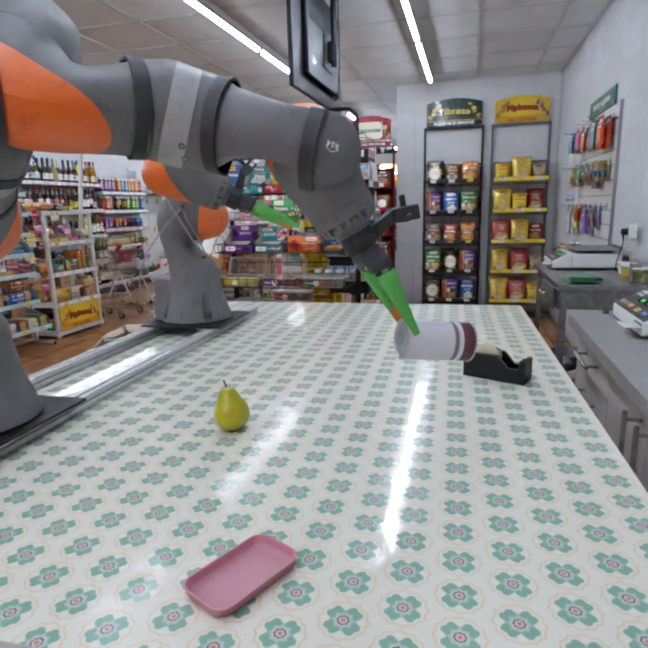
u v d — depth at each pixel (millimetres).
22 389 1001
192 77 693
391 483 814
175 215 1745
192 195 1292
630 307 1746
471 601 568
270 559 641
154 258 10175
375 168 3961
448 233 5982
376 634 528
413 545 664
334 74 3655
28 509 768
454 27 4177
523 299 5845
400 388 1234
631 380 1220
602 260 3064
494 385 1238
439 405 1124
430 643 515
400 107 6090
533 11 3867
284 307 2274
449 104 5906
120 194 8752
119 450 951
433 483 811
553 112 5710
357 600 574
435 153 6100
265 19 3892
